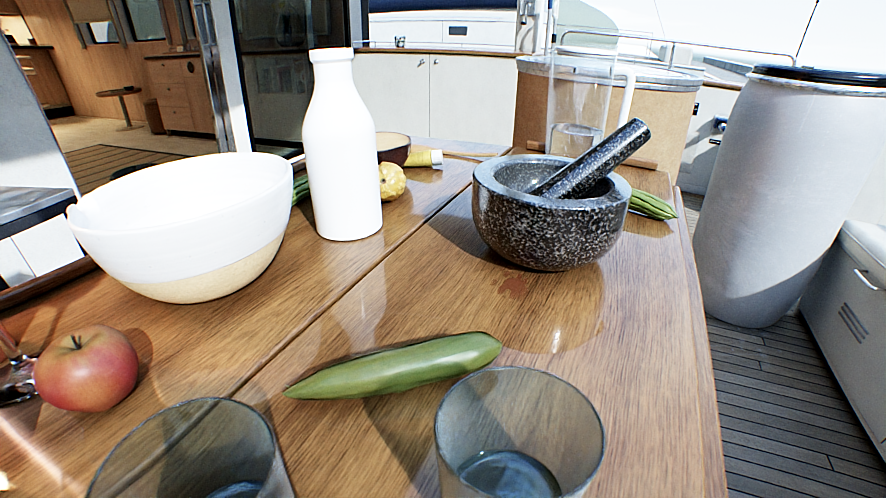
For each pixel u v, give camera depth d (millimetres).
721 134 2566
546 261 446
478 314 416
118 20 4251
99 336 274
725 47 2382
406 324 400
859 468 968
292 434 285
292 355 356
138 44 4315
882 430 966
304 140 492
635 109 1011
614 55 629
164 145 3796
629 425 298
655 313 421
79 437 266
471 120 2795
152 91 4595
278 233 426
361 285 456
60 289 437
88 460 251
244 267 397
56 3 4562
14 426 272
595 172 475
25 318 387
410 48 2695
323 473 259
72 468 245
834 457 997
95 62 4797
